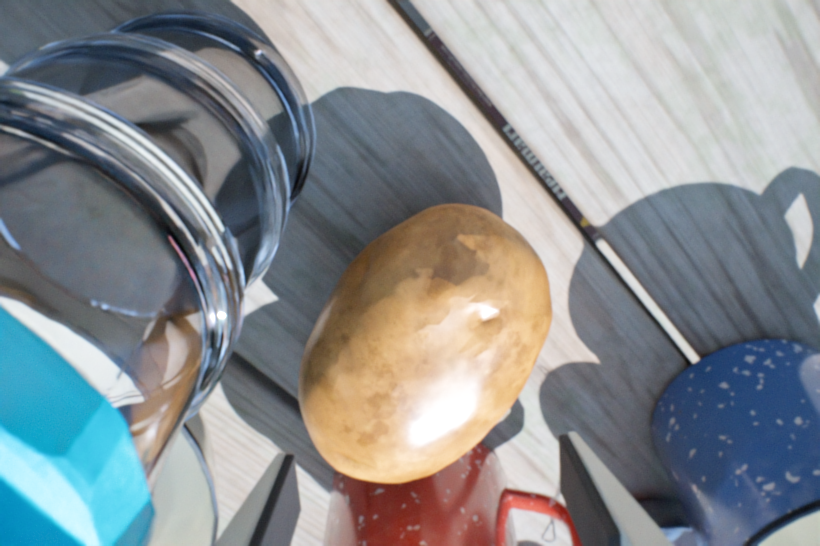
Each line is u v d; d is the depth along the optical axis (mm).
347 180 208
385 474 190
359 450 183
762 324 241
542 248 222
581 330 241
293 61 188
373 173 207
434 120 198
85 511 61
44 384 61
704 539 212
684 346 773
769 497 189
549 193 221
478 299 169
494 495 246
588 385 256
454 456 197
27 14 180
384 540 214
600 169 207
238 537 93
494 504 241
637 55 188
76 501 60
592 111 196
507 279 173
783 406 209
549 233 219
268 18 181
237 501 292
